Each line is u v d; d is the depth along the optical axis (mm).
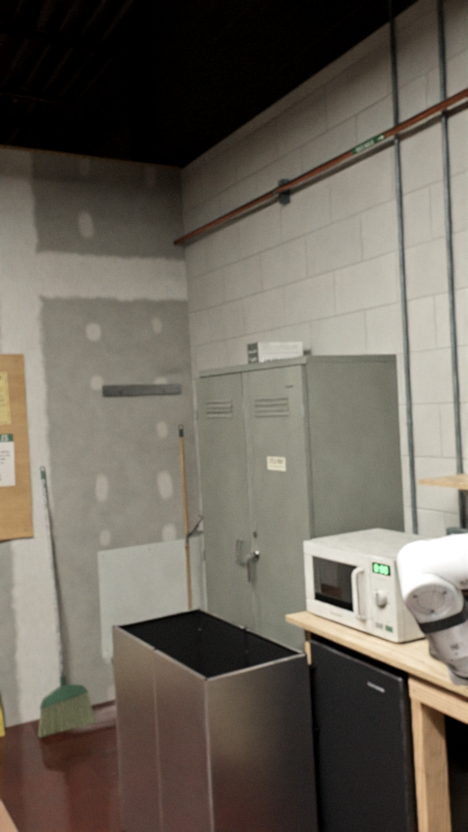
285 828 2538
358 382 2937
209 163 4327
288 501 2934
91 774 3523
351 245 3247
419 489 2959
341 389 2897
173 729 2609
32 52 5470
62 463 4275
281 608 3021
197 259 4522
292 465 2896
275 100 3703
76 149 6353
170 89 4720
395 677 2272
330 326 3406
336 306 3360
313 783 2600
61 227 4292
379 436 2983
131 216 4497
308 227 3515
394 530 3013
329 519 2861
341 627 2540
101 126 5809
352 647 2379
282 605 3013
